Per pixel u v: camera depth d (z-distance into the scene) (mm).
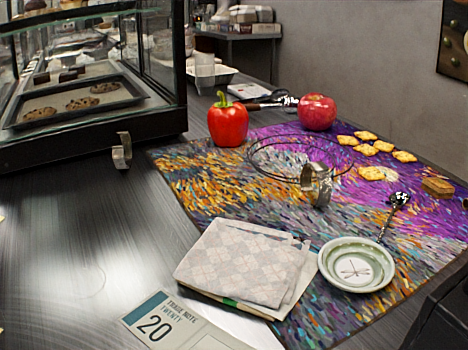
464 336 198
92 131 659
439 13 1740
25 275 384
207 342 319
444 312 215
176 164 655
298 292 376
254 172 626
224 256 410
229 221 475
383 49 2255
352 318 341
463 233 456
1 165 587
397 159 677
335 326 333
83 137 655
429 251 427
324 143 742
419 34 1935
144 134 717
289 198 551
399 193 545
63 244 444
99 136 671
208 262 400
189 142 744
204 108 948
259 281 372
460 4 1563
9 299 344
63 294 364
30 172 630
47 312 336
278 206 532
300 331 331
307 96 784
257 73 3905
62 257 421
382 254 401
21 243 438
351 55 2561
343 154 694
